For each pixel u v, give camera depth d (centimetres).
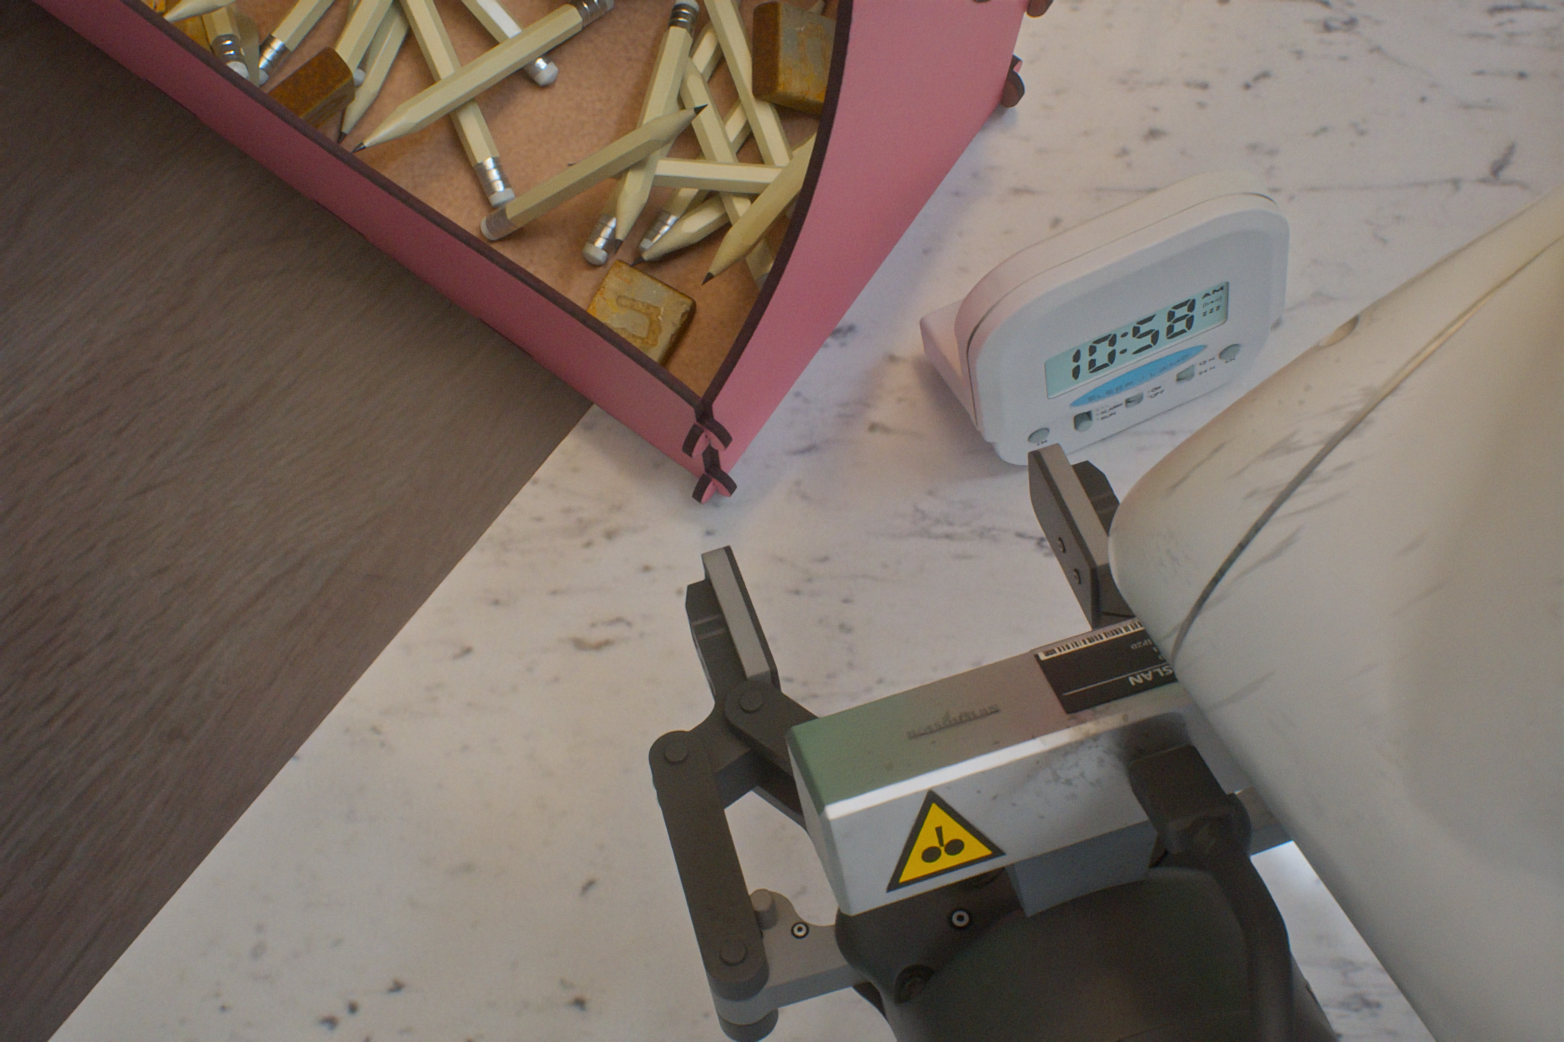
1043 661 43.9
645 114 65.7
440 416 68.2
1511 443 31.6
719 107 68.9
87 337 68.5
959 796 42.4
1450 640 32.4
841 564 67.6
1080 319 61.6
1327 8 69.9
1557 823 32.1
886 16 46.0
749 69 67.3
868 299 68.7
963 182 69.2
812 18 67.2
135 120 69.5
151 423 68.2
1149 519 35.6
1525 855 32.9
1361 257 68.8
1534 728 31.6
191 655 67.2
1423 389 32.7
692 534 67.7
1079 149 69.3
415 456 68.0
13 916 66.2
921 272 68.8
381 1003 65.9
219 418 68.2
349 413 68.2
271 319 68.6
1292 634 34.2
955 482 67.9
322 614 67.4
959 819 42.7
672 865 66.4
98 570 67.6
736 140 68.1
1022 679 43.7
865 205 58.9
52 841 66.5
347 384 68.3
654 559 67.6
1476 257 33.5
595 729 66.9
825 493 67.9
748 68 67.3
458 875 66.4
